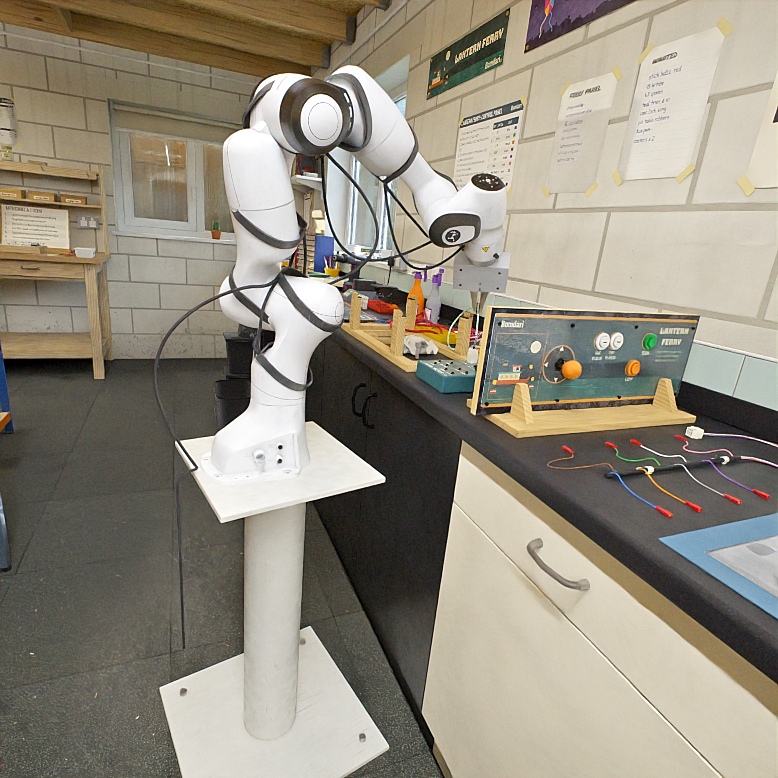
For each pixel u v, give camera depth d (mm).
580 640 673
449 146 2065
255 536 1030
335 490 939
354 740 1217
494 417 903
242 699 1295
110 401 3285
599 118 1329
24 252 3369
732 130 1015
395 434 1244
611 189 1301
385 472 1315
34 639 1429
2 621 1480
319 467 1020
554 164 1492
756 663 445
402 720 1292
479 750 923
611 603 621
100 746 1160
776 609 471
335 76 762
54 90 3551
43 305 3936
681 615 533
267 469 965
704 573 519
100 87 3643
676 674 541
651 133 1185
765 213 963
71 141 3678
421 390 1068
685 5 1098
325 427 1863
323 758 1168
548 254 1532
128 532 1950
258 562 1045
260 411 954
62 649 1406
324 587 1750
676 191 1133
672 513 639
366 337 1480
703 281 1081
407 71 2637
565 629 700
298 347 910
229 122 4153
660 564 534
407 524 1193
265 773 1125
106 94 3669
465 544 946
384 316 2030
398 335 1263
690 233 1104
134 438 2775
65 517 2007
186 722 1222
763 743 460
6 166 3434
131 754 1149
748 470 801
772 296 956
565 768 709
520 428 850
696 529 605
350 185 3783
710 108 1056
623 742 611
